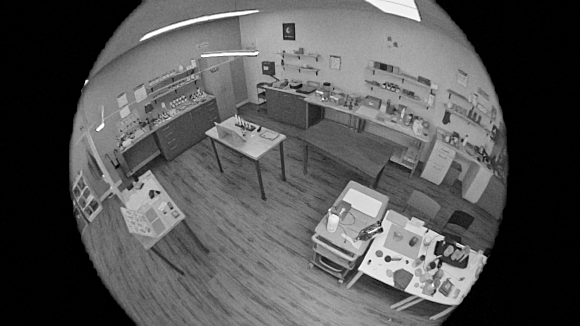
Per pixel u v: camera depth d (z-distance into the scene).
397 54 2.727
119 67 2.391
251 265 2.242
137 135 3.154
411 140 3.505
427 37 2.124
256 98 5.714
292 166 3.610
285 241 2.501
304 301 1.868
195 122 4.052
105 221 2.545
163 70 3.388
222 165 3.715
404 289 1.212
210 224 2.712
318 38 3.495
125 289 1.617
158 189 2.082
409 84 2.922
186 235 2.547
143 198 1.965
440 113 2.776
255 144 2.676
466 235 2.089
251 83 5.471
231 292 1.951
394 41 2.605
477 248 1.791
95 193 2.700
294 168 3.568
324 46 3.539
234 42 4.565
